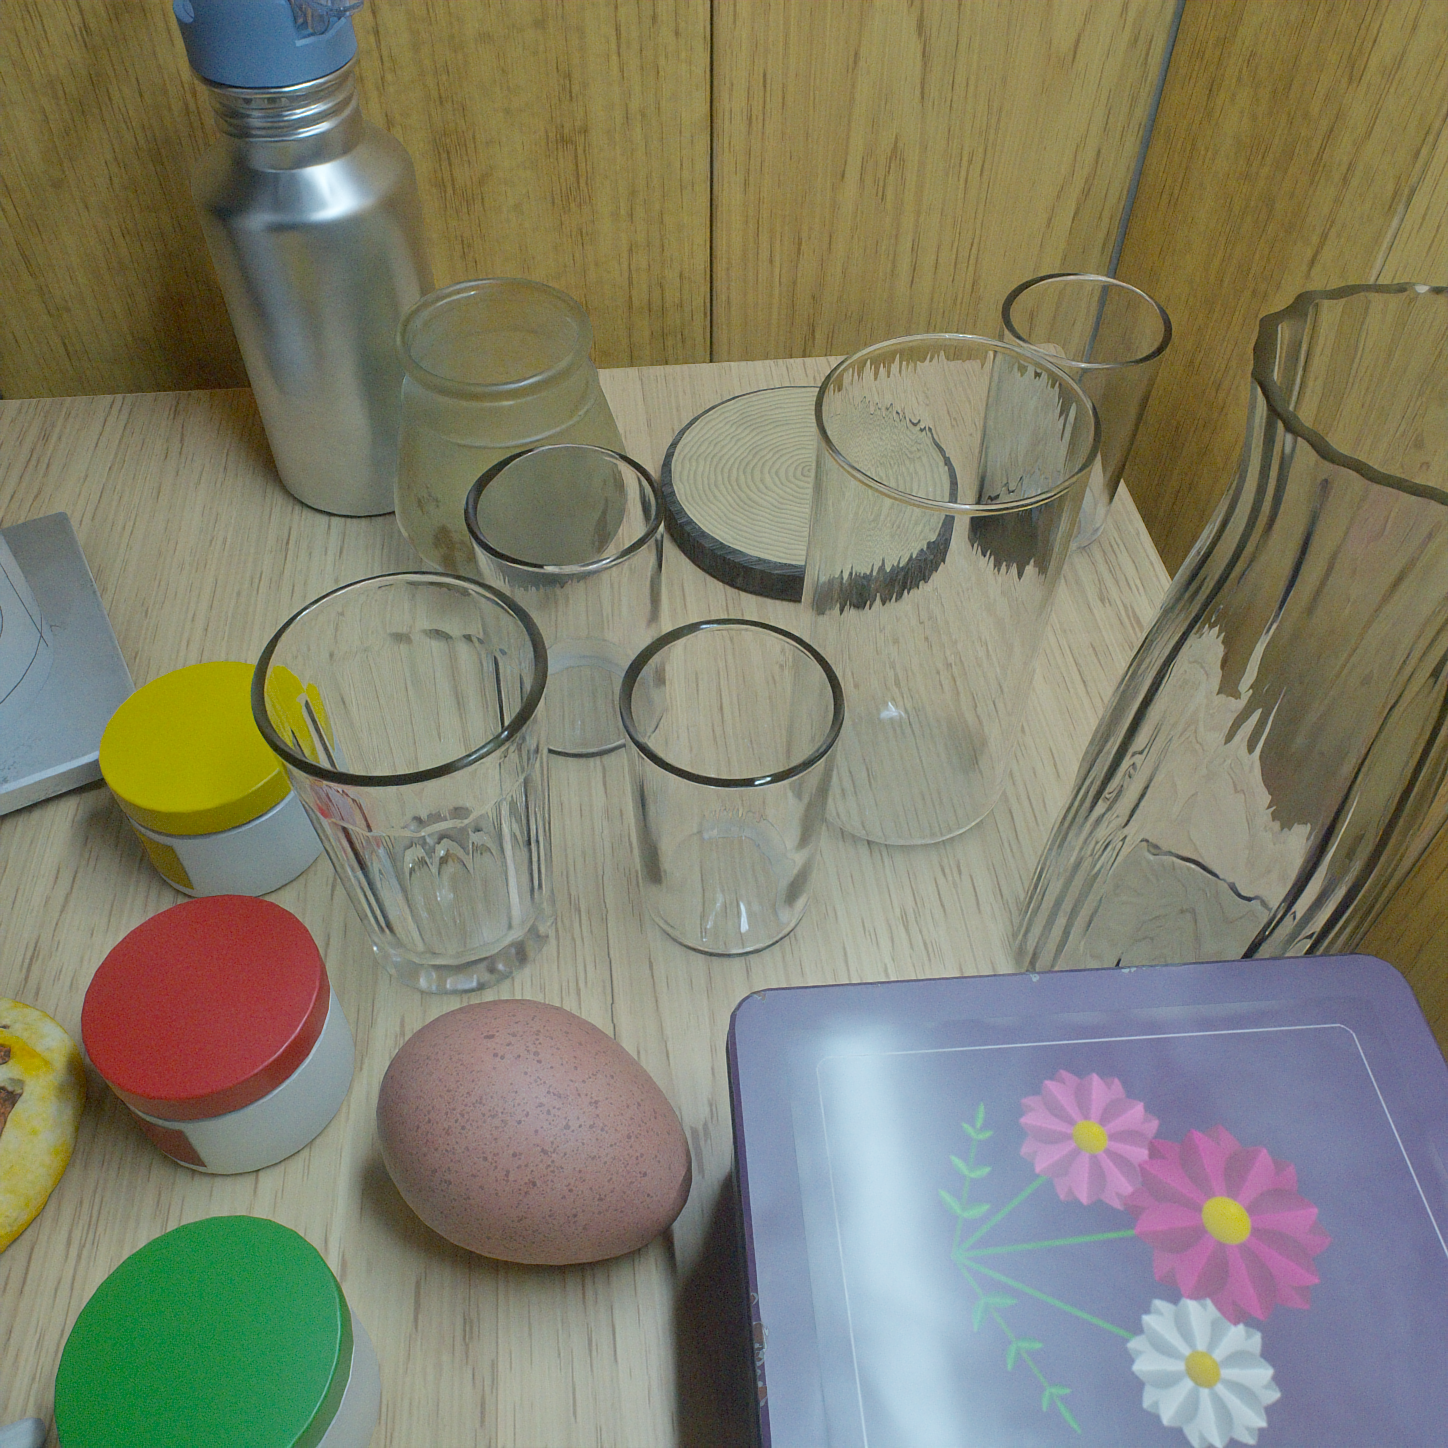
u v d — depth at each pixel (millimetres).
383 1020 376
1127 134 564
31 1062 346
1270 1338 248
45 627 443
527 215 560
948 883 409
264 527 512
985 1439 236
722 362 589
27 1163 333
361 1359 294
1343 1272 256
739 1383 316
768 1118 275
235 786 369
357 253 437
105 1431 264
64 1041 358
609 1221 302
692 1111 360
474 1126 297
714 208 568
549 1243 302
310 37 398
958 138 556
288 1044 319
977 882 409
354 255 437
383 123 525
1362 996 295
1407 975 422
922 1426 237
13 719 425
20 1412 310
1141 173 574
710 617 483
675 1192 311
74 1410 267
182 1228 290
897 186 569
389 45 504
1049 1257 257
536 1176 296
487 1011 319
